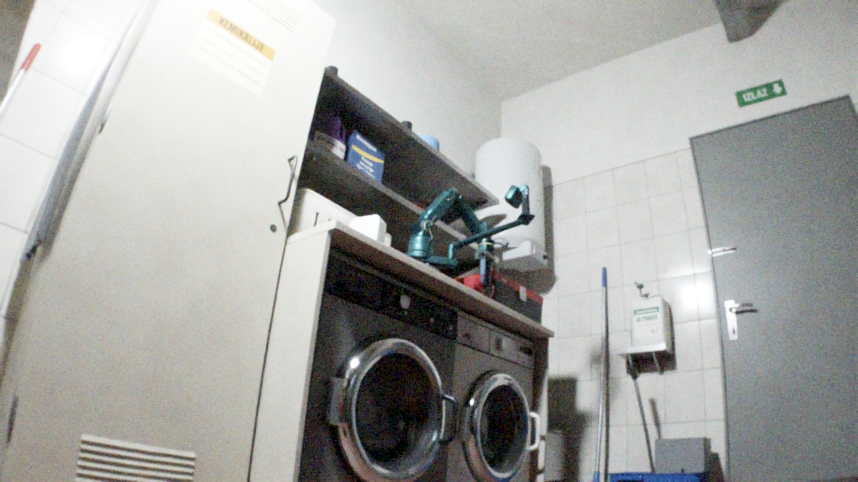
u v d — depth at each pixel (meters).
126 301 1.023
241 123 1.358
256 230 1.344
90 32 1.416
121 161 1.061
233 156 1.321
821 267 1.960
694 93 2.696
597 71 3.239
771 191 2.233
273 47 1.494
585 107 3.211
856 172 1.944
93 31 1.425
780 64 2.361
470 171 3.185
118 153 1.057
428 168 2.371
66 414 0.866
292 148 1.495
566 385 2.666
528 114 3.530
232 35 1.371
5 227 1.151
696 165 2.576
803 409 1.828
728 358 2.142
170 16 1.209
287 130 1.490
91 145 1.024
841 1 2.164
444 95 3.118
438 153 2.278
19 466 0.763
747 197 2.314
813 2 2.289
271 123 1.445
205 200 1.232
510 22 2.989
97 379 0.936
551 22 2.947
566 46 3.125
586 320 2.723
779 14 2.430
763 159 2.306
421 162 2.327
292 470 1.086
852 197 1.933
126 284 1.030
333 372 1.289
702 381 2.189
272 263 1.367
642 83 2.966
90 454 0.884
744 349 2.103
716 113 2.564
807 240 2.041
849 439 1.646
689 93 2.719
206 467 1.091
